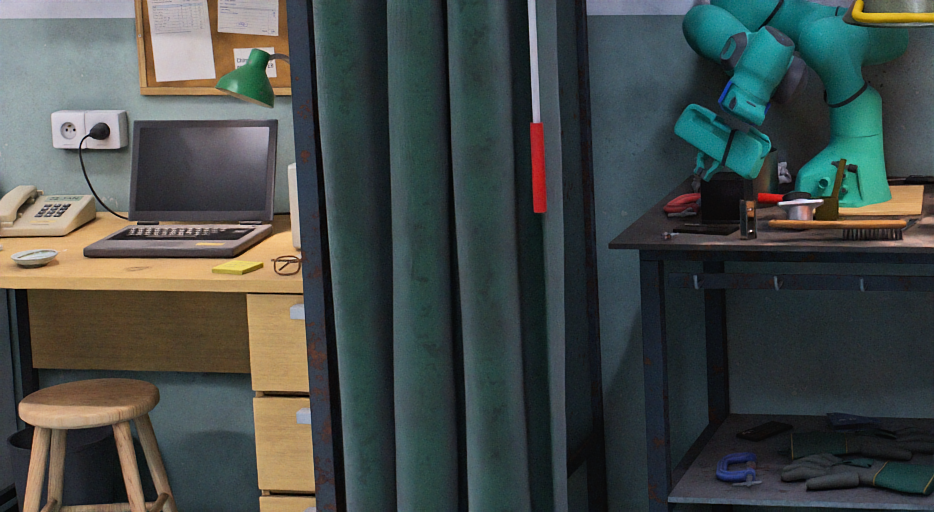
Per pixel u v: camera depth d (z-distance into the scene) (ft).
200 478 18.289
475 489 12.150
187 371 17.953
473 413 12.083
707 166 17.232
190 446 18.264
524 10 12.210
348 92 11.950
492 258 11.948
